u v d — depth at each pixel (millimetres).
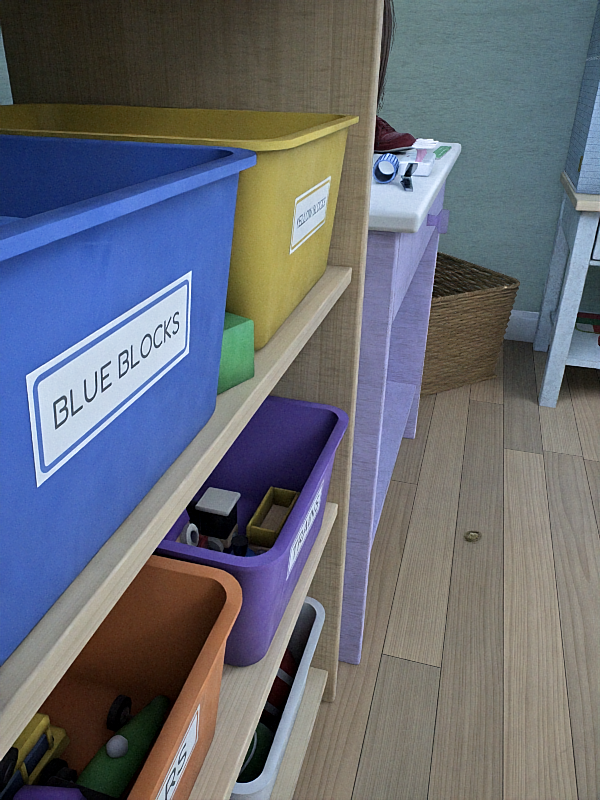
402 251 674
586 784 749
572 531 1162
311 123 517
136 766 397
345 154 534
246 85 531
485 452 1397
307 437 636
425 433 1465
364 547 796
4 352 152
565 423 1520
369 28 489
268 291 377
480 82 1716
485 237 1885
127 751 400
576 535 1153
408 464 1349
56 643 196
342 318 598
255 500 679
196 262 251
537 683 872
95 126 564
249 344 352
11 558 175
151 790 291
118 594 229
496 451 1402
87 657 468
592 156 1385
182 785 379
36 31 560
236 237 346
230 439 322
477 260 1920
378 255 632
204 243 254
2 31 569
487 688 863
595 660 908
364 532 786
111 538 240
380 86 840
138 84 556
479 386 1689
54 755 412
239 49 521
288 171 359
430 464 1350
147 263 211
